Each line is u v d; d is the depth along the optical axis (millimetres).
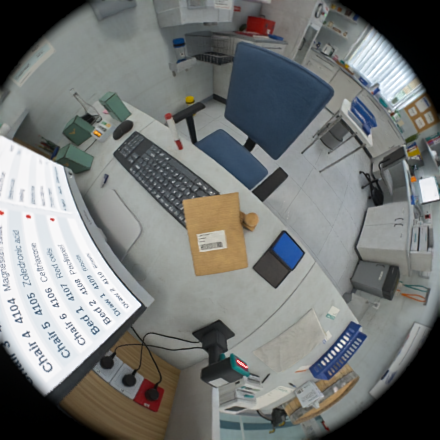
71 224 151
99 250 183
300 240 1041
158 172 326
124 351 193
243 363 143
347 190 1118
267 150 542
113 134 342
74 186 225
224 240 309
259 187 416
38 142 254
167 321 279
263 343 263
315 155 1178
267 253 305
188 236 299
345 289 934
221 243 309
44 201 106
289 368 231
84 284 105
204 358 256
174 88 840
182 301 290
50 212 112
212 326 268
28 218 64
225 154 656
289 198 1098
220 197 304
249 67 256
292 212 1079
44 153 332
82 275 112
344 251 1009
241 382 188
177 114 469
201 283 298
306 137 1218
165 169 327
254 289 294
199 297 292
